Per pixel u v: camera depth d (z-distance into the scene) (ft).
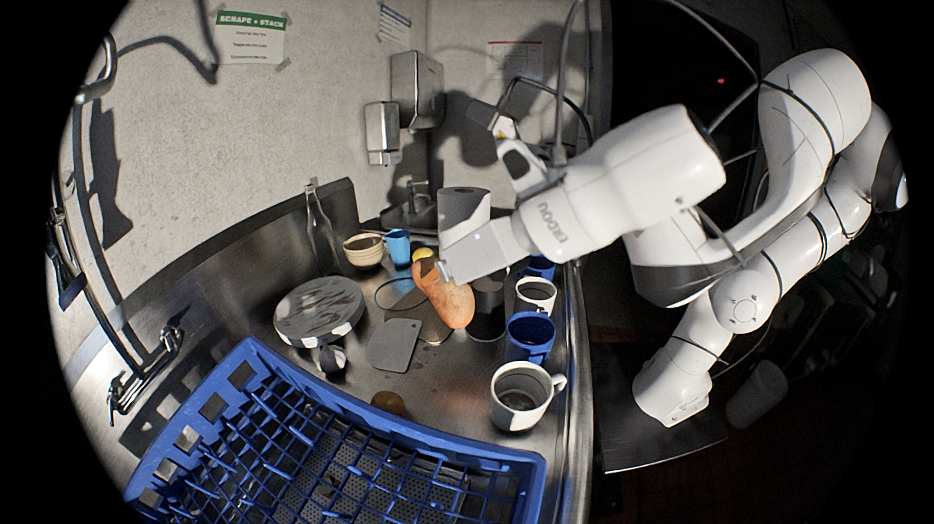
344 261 2.369
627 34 6.950
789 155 0.269
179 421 0.365
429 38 3.091
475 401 1.133
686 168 0.392
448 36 3.024
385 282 2.043
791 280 0.461
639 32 6.607
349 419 0.923
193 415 0.467
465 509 0.904
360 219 2.736
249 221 1.320
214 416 0.673
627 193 0.493
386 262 2.367
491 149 3.855
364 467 1.045
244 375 1.015
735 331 0.634
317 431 1.180
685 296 0.595
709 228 0.674
